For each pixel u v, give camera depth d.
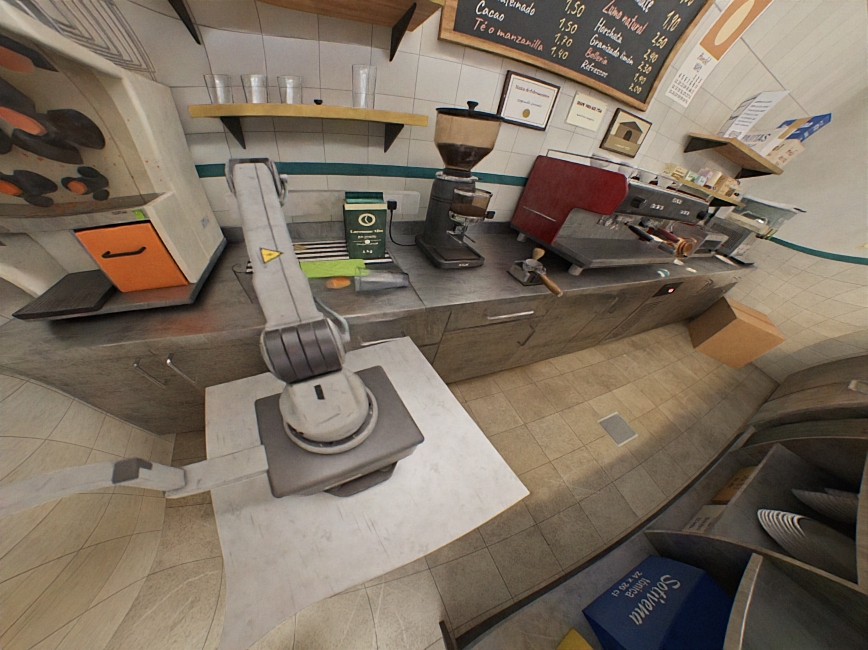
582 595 0.591
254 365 0.725
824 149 1.334
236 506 0.359
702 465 1.097
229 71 0.520
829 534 0.563
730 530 0.587
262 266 0.242
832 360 1.411
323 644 0.537
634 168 0.661
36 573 0.441
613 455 1.169
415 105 0.740
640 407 1.434
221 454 0.428
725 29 0.730
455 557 0.781
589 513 0.928
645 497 0.975
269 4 0.440
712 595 0.513
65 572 0.469
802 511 0.649
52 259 0.510
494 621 0.582
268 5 0.441
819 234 1.389
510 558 0.779
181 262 0.563
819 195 1.365
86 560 0.494
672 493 0.979
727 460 0.997
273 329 0.241
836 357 1.397
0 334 0.427
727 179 1.250
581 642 0.501
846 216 1.304
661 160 1.192
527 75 0.719
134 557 0.578
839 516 0.632
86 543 0.497
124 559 0.556
